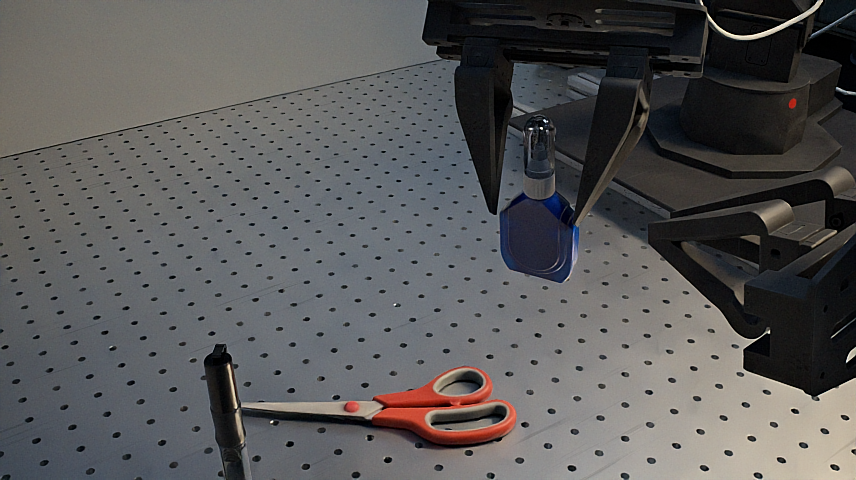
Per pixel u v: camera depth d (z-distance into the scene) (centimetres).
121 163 96.8
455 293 73.9
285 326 69.8
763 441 58.1
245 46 109.4
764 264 31.1
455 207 87.6
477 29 44.9
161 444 58.5
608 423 59.8
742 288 33.3
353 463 56.5
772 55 86.2
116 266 77.7
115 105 103.1
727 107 86.8
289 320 70.5
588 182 42.5
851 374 28.3
